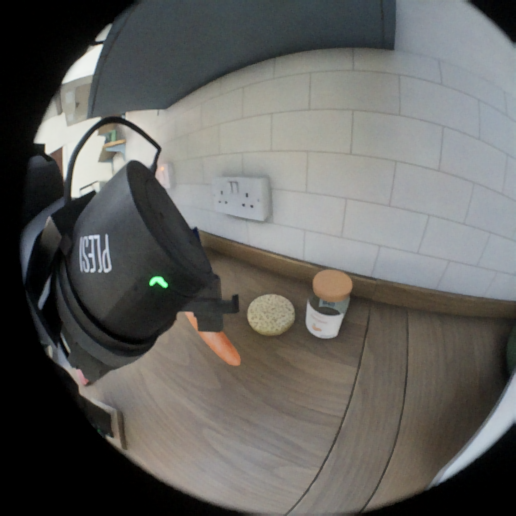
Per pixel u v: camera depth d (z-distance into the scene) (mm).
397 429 104
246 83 269
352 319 308
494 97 95
